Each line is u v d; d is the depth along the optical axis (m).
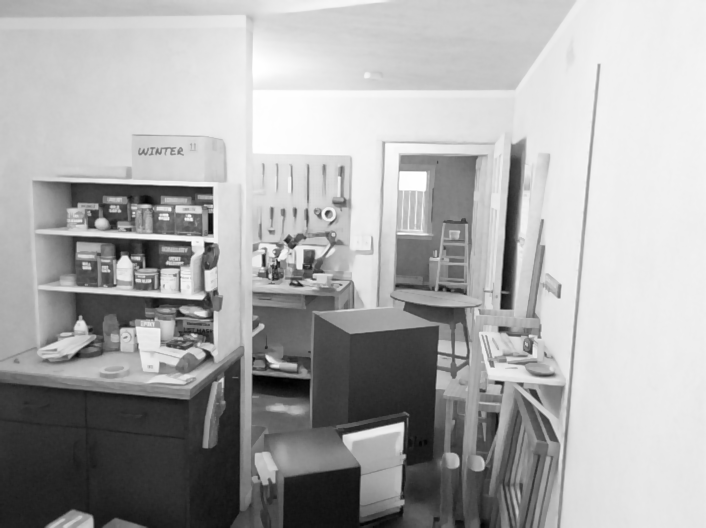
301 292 4.277
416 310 5.230
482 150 5.917
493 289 3.710
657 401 1.233
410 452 3.435
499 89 4.323
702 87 1.099
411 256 9.711
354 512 2.341
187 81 2.687
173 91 2.706
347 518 2.334
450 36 2.860
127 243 2.831
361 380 3.213
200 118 2.701
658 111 1.321
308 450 2.442
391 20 2.614
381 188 4.618
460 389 3.549
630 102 1.530
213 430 2.429
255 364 4.535
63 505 2.424
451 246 9.572
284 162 4.705
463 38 2.891
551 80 2.769
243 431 2.882
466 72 3.726
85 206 2.734
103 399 2.323
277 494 2.323
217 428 2.472
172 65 2.689
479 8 2.410
